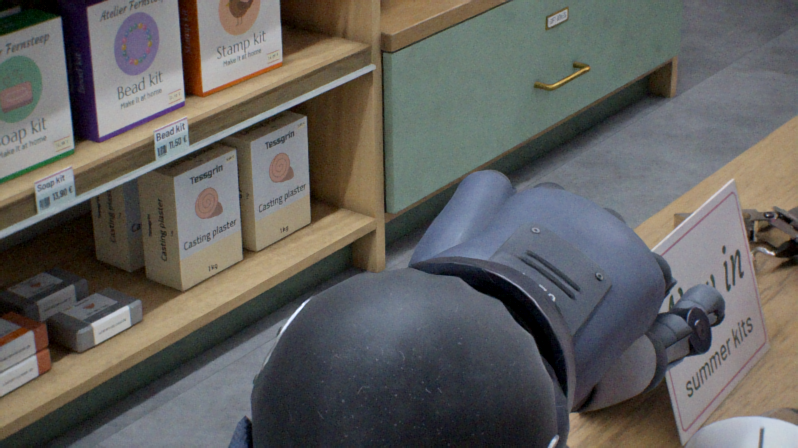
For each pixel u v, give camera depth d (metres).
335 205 2.683
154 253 2.424
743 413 0.768
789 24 3.803
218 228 2.445
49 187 2.048
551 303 0.469
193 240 2.406
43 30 2.048
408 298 0.381
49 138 2.101
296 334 0.385
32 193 2.033
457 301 0.385
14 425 2.103
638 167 3.060
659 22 3.219
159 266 2.427
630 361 0.523
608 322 0.509
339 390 0.370
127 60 2.179
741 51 3.637
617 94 3.297
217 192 2.423
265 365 0.391
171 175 2.346
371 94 2.552
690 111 3.313
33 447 2.212
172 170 2.362
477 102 2.760
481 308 0.385
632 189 2.970
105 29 2.132
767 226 0.923
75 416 2.263
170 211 2.369
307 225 2.616
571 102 3.016
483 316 0.383
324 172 2.672
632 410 0.771
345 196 2.662
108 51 2.146
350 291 0.388
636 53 3.173
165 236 2.395
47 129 2.094
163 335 2.297
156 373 2.378
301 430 0.372
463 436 0.367
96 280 2.451
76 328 2.247
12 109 2.040
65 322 2.262
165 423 2.275
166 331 2.308
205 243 2.429
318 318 0.383
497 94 2.805
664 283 0.548
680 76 3.496
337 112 2.609
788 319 0.849
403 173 2.636
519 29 2.810
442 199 2.874
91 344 2.262
